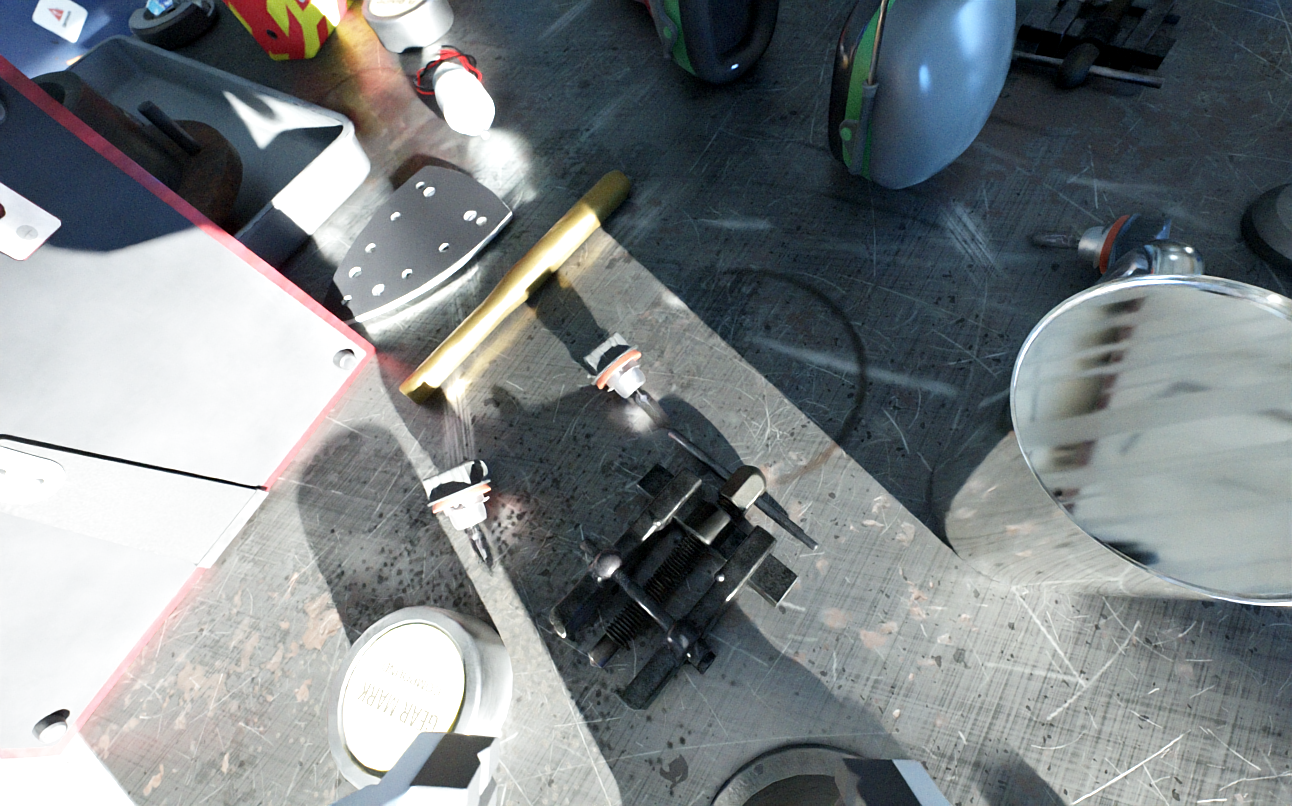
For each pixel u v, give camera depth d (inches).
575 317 13.24
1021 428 5.89
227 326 10.58
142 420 9.91
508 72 18.32
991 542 7.64
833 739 8.64
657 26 15.10
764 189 13.99
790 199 13.69
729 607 9.77
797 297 12.38
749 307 12.49
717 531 9.64
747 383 11.66
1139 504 5.40
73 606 10.01
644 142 15.58
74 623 10.12
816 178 13.85
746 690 9.15
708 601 8.95
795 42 16.37
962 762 8.23
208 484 11.22
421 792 3.36
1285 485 5.23
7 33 46.21
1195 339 5.90
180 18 22.68
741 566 9.19
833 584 9.63
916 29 9.67
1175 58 13.51
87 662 10.55
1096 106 13.29
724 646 9.50
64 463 9.04
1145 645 8.48
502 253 14.63
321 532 11.88
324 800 9.54
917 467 10.26
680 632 8.47
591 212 13.79
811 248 12.91
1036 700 8.41
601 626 9.98
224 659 11.00
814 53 15.99
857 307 12.00
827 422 10.96
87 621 10.30
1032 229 12.09
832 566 9.77
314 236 16.34
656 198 14.52
